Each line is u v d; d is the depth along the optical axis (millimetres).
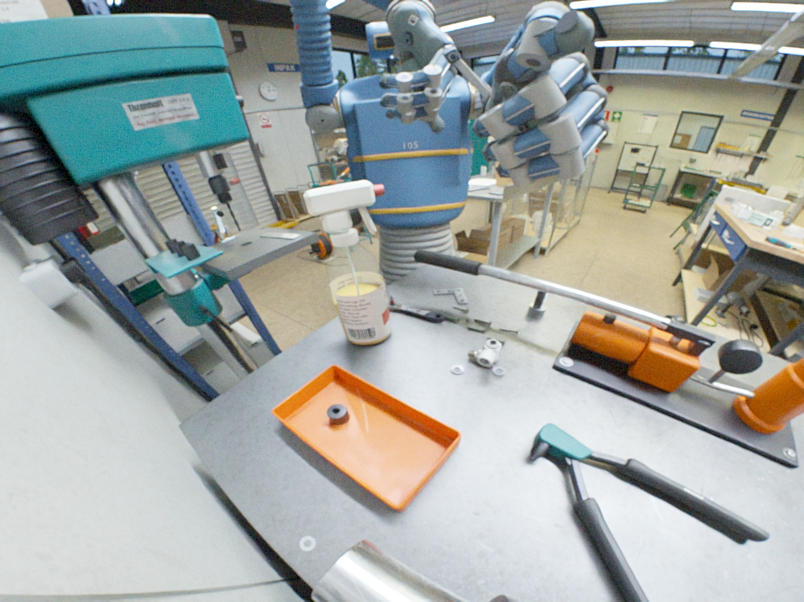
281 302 2235
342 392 373
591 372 352
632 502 229
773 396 224
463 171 904
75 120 245
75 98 227
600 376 345
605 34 3032
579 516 230
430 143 803
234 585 191
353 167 893
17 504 91
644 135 4032
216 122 395
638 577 178
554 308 482
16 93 172
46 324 282
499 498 255
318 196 272
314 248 2694
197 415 365
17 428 129
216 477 292
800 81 1883
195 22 255
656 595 163
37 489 110
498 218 1398
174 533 196
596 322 340
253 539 317
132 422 325
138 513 179
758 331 1246
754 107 2557
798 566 141
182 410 666
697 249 1697
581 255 2515
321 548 231
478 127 204
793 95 2073
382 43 561
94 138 277
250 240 667
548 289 357
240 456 312
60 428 174
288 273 2669
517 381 366
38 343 232
